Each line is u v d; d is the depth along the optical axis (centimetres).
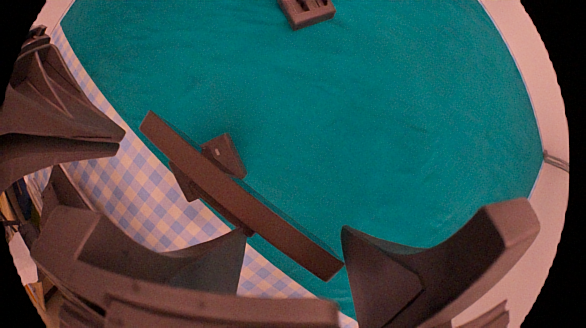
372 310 8.1
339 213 33.8
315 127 31.5
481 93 31.3
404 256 6.1
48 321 46.5
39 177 30.7
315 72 30.2
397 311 6.0
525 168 34.7
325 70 30.2
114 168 31.4
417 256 5.4
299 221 33.8
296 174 32.5
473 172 33.8
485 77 30.8
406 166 33.0
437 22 29.0
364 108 31.3
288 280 35.6
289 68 30.0
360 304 9.7
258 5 28.2
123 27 27.4
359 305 9.8
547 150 32.7
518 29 21.8
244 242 13.9
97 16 26.3
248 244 34.1
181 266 6.3
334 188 33.1
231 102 30.5
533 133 33.3
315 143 31.9
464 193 34.4
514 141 33.3
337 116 31.4
